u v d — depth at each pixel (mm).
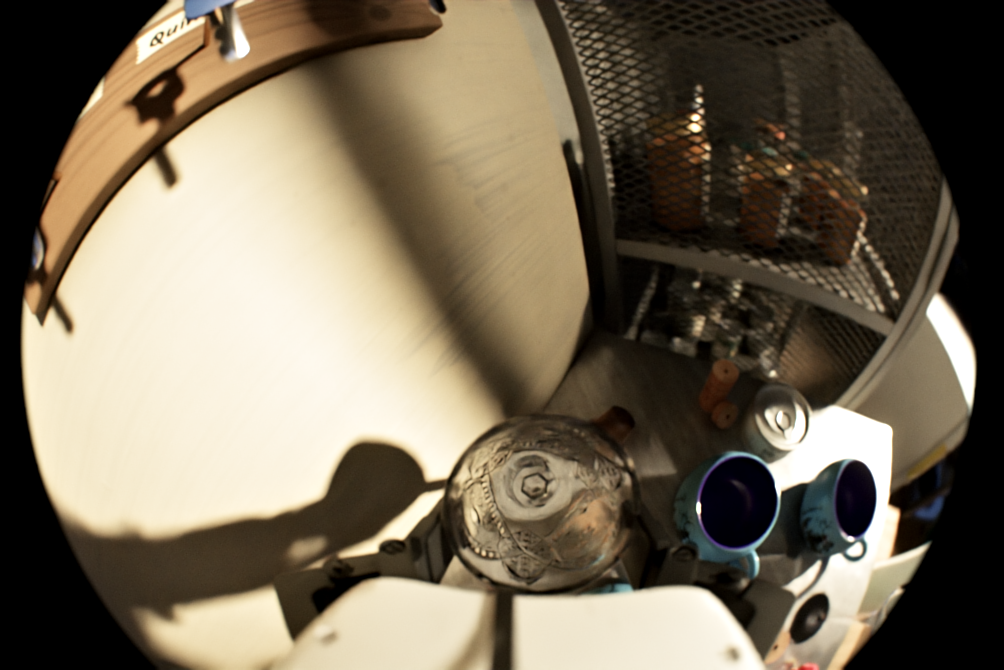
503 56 139
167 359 60
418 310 167
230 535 84
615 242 339
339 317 129
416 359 176
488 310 217
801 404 176
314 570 59
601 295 571
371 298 140
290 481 120
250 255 84
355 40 64
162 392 58
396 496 192
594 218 460
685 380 300
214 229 67
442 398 204
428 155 136
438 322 182
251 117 58
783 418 181
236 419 92
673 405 286
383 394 163
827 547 66
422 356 179
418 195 141
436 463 219
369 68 85
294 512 123
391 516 192
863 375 141
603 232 337
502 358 249
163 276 52
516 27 131
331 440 140
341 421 143
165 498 52
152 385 53
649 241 309
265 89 55
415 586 51
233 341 87
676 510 181
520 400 297
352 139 100
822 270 179
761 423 192
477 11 102
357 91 89
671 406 286
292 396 116
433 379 192
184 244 57
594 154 259
